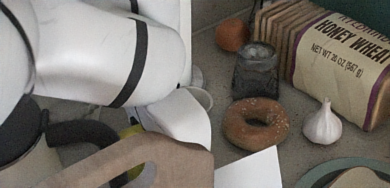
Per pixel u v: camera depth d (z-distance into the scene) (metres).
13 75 0.277
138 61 0.443
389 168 0.749
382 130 0.832
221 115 0.863
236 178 0.674
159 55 0.470
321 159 0.787
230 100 0.891
